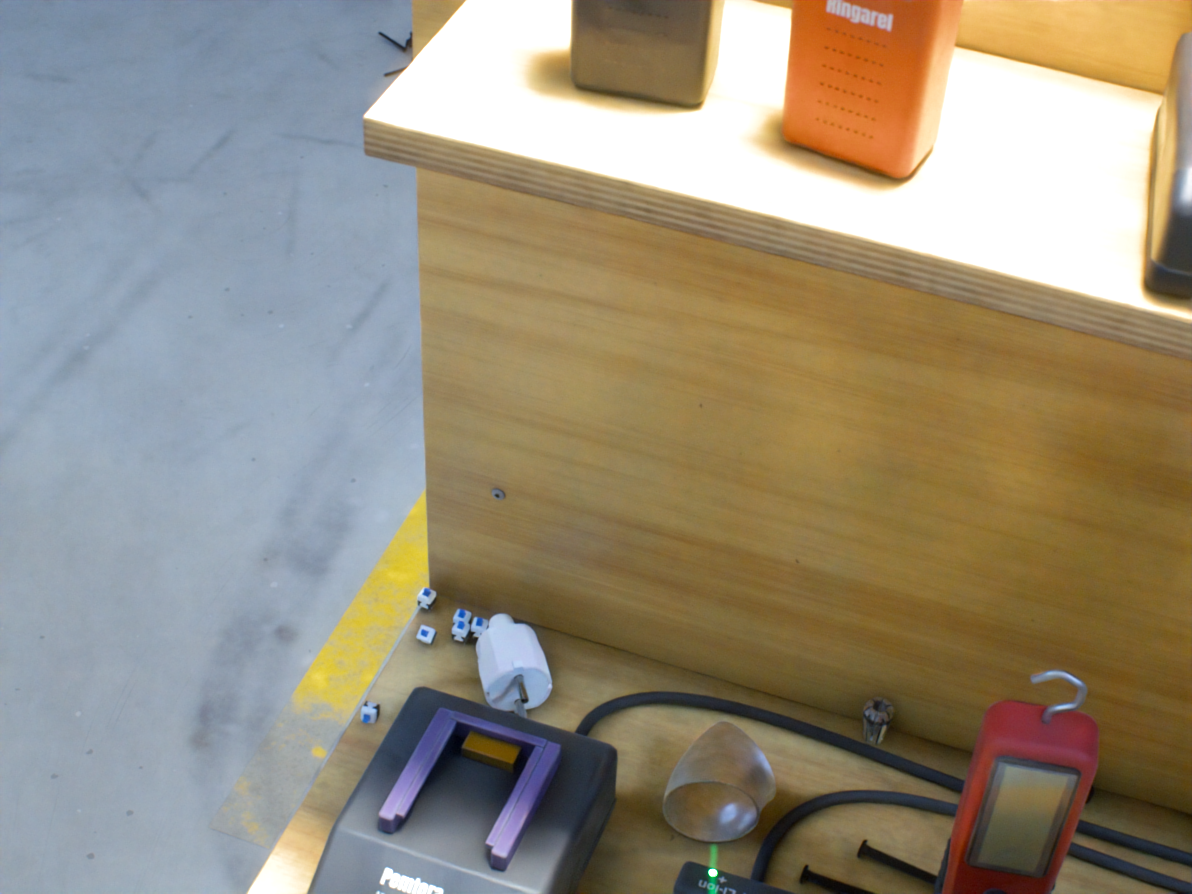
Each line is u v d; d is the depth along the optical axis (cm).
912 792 106.2
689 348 96.4
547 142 73.6
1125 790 106.0
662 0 72.6
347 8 340.2
